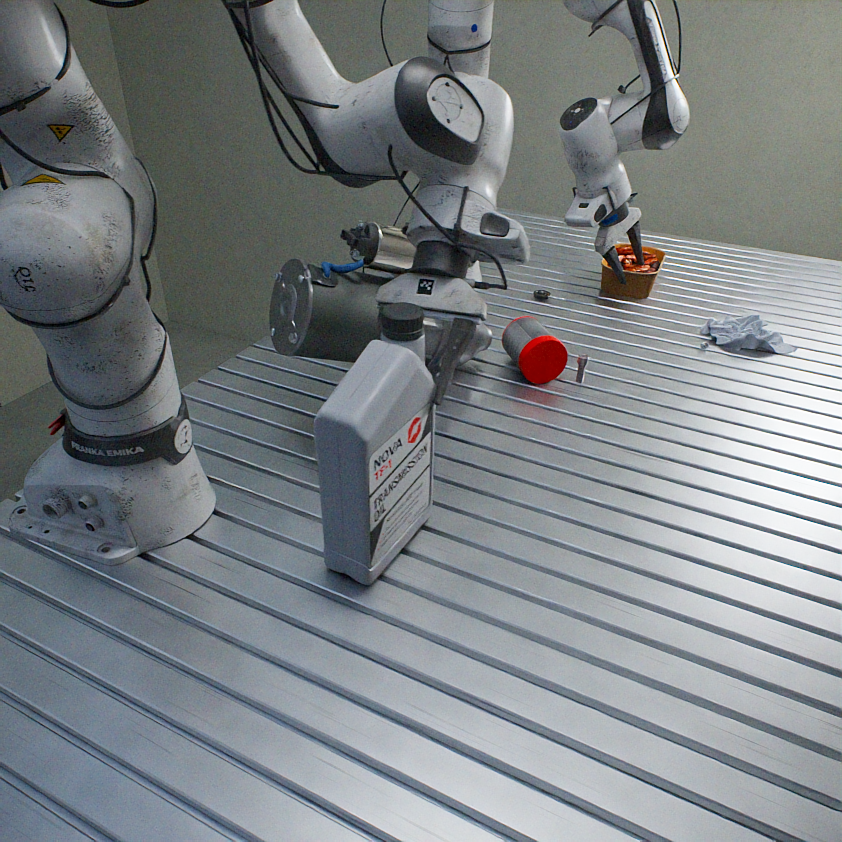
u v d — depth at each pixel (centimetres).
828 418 99.3
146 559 74.1
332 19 224.9
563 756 55.1
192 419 95.6
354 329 91.0
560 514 80.2
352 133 67.9
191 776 53.1
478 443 92.1
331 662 62.2
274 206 272.5
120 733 55.9
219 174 276.7
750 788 53.3
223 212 285.5
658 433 95.0
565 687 60.6
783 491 85.5
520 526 78.2
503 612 67.5
